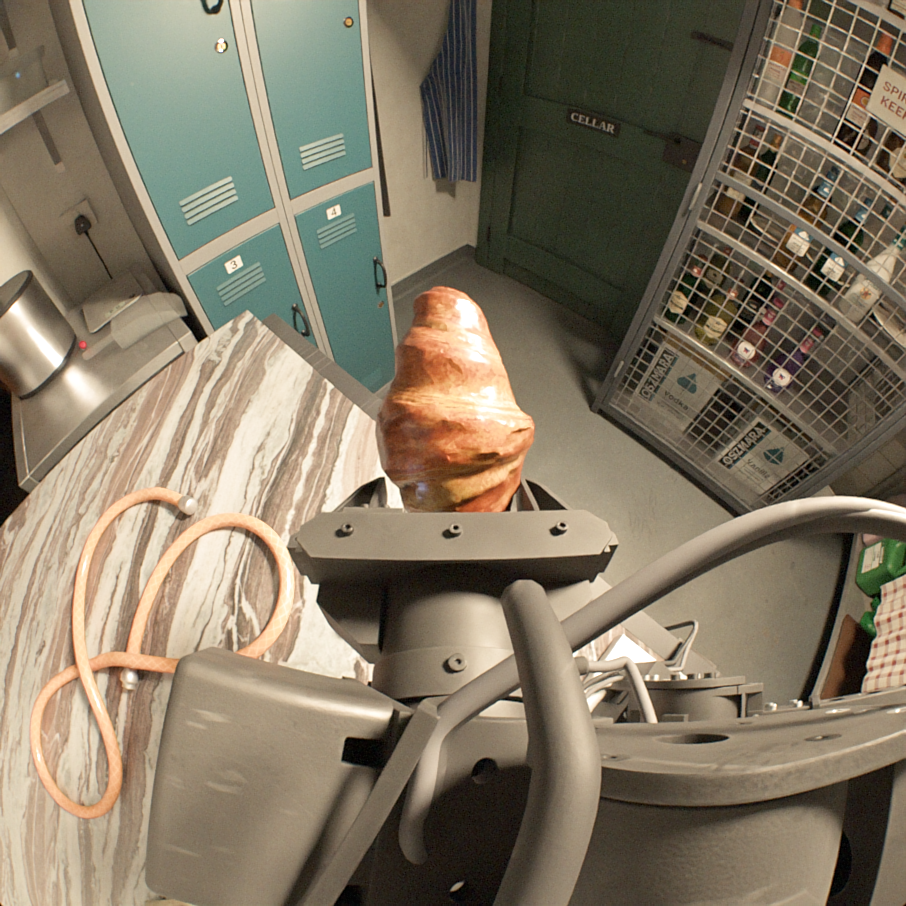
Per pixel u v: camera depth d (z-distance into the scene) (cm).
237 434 49.9
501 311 196.0
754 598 120.8
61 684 29.1
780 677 103.5
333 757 6.4
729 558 6.0
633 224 140.1
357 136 77.3
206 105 47.4
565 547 12.9
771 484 126.6
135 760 27.2
